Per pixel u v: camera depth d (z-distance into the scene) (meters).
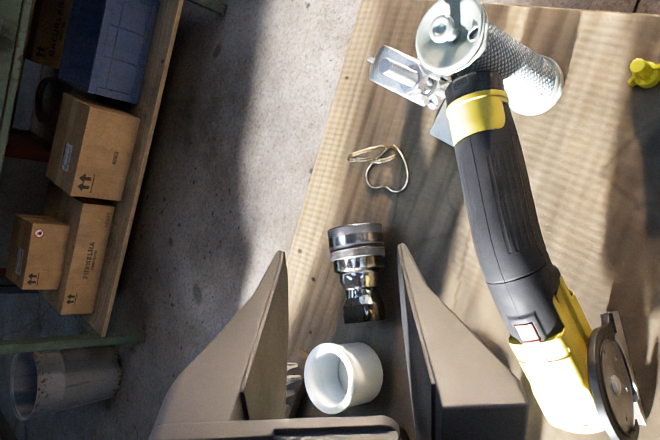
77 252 2.255
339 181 0.607
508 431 0.137
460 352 0.150
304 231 0.638
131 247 2.597
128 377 2.533
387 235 0.559
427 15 0.374
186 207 2.321
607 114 0.429
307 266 0.631
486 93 0.358
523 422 0.135
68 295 2.281
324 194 0.621
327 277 0.610
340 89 0.616
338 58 1.802
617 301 0.415
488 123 0.355
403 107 0.557
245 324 0.168
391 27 0.574
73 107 2.167
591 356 0.353
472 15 0.354
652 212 0.404
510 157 0.352
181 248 2.325
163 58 2.136
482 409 0.134
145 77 2.217
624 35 0.425
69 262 2.261
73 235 2.254
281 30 1.997
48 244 2.232
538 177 0.461
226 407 0.140
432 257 0.523
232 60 2.178
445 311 0.166
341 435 0.131
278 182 1.954
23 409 2.438
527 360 0.361
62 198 2.347
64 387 2.363
